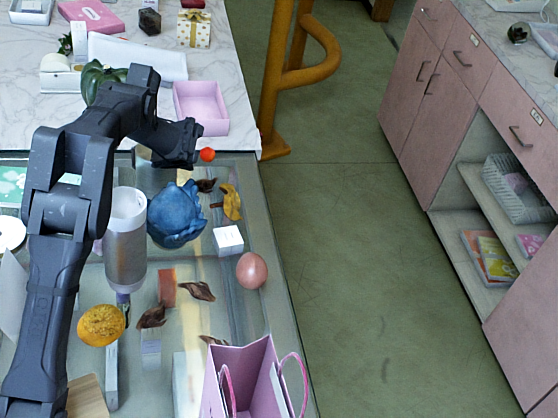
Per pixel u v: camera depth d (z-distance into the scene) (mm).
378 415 1900
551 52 1980
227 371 596
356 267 2347
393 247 2465
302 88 3233
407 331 2163
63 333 690
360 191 2689
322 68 2652
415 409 1939
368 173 2794
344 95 3257
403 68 2685
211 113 1392
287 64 3259
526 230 2101
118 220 849
